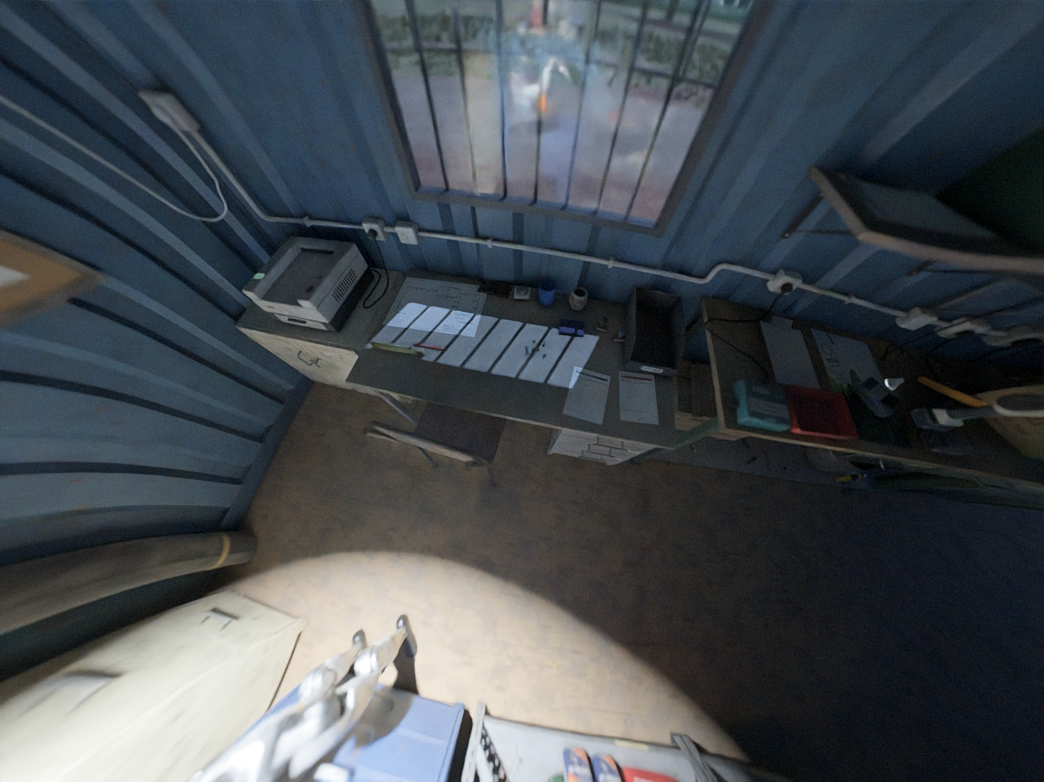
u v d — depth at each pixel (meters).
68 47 0.653
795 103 0.523
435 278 1.262
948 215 0.519
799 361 0.950
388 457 1.567
